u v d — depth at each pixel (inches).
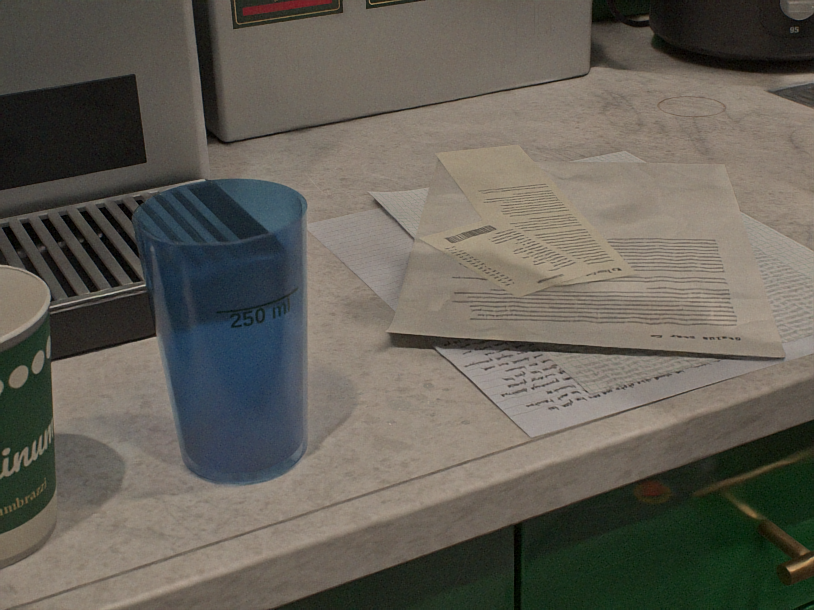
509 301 28.28
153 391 25.33
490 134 38.90
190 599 20.05
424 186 35.09
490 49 41.85
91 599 19.59
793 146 37.07
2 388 18.77
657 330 26.84
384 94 40.65
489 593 24.36
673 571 26.74
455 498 21.88
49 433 20.26
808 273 29.11
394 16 39.73
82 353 26.87
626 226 31.82
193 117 32.46
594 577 25.62
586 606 25.86
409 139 38.72
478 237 31.46
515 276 29.37
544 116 40.32
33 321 18.90
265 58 38.26
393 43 40.09
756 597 28.50
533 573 24.73
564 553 24.92
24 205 31.29
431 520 21.82
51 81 30.41
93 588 19.83
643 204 33.11
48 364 19.83
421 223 32.41
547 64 43.15
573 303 28.10
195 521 21.33
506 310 27.90
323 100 39.72
